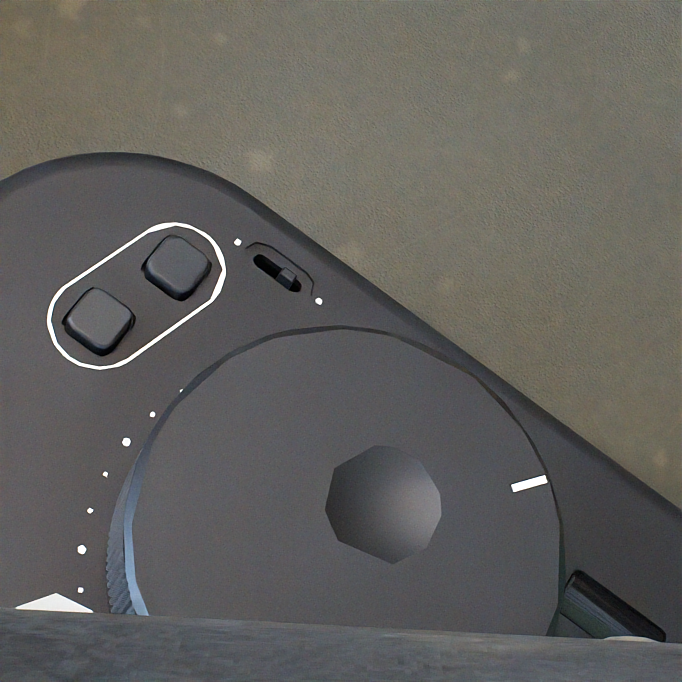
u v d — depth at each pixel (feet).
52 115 0.771
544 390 0.795
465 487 0.582
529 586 0.576
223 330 0.649
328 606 0.553
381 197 0.806
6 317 0.625
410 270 0.797
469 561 0.573
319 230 0.790
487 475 0.587
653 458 0.800
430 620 0.562
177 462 0.555
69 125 0.771
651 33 0.889
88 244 0.645
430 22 0.850
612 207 0.843
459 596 0.568
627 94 0.870
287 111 0.808
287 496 0.562
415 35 0.845
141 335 0.638
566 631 0.646
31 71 0.775
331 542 0.561
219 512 0.554
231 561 0.549
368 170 0.809
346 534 0.566
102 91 0.782
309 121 0.809
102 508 0.610
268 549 0.554
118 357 0.632
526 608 0.573
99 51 0.789
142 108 0.785
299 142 0.804
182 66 0.799
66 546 0.602
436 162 0.822
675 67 0.886
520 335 0.802
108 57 0.790
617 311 0.822
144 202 0.658
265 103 0.806
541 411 0.678
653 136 0.866
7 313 0.626
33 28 0.783
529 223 0.825
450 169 0.823
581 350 0.809
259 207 0.673
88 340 0.626
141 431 0.625
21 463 0.607
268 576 0.551
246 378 0.573
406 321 0.673
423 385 0.591
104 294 0.634
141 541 0.543
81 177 0.654
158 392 0.632
